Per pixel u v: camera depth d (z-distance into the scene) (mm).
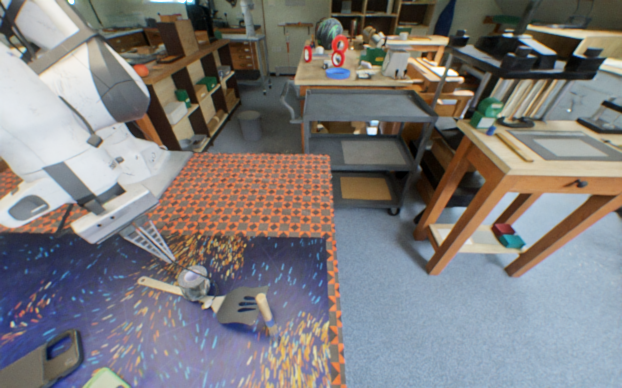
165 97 2025
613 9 2314
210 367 402
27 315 465
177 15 2080
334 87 1641
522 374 1057
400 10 3972
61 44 290
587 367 1078
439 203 1352
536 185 892
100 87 304
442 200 1333
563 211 1848
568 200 1946
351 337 1169
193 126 2452
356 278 1410
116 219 290
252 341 432
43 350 409
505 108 3040
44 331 443
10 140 233
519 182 884
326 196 742
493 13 3975
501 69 1009
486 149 907
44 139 248
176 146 1973
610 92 1875
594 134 978
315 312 471
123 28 3470
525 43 1069
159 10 4071
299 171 845
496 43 1241
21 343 428
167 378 390
